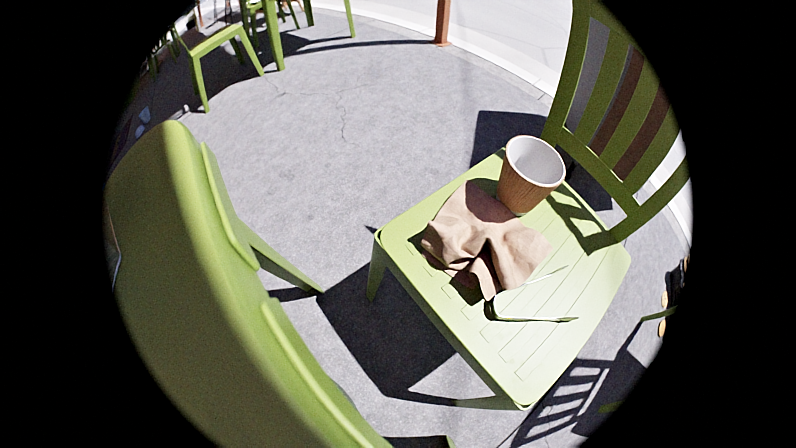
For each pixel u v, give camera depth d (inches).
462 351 14.11
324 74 57.46
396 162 42.56
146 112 54.54
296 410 3.48
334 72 57.72
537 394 11.48
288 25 82.48
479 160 42.86
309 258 34.41
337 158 43.16
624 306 28.89
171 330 3.92
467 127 46.98
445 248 14.65
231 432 2.93
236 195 39.76
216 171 7.70
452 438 22.45
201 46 42.88
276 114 50.08
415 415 24.37
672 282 28.09
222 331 4.11
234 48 59.54
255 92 55.56
